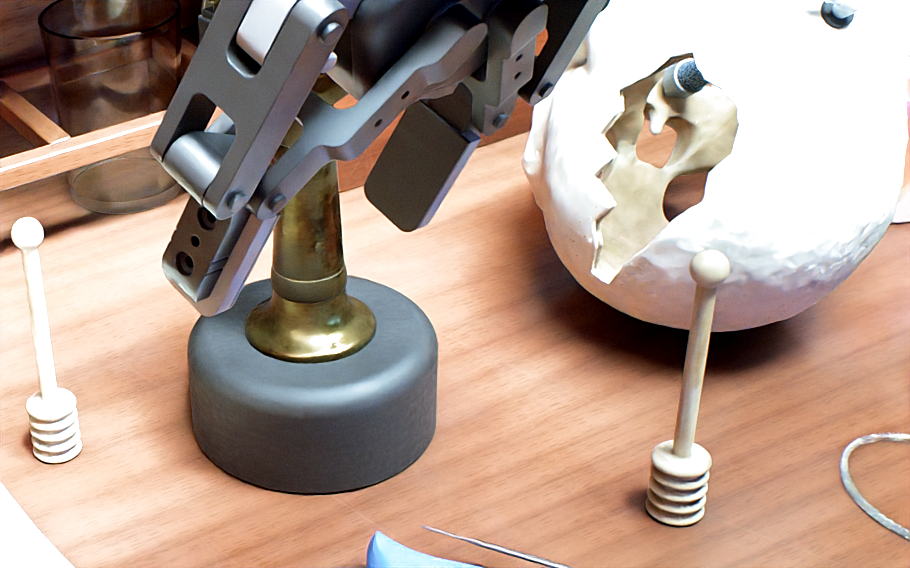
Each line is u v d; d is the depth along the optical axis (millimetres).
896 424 583
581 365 639
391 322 599
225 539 569
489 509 567
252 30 325
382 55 347
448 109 426
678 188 759
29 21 823
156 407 647
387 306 610
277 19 319
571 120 615
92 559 567
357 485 583
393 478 589
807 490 557
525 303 684
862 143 561
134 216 797
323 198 559
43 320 591
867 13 578
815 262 571
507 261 717
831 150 557
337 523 569
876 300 656
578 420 607
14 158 726
